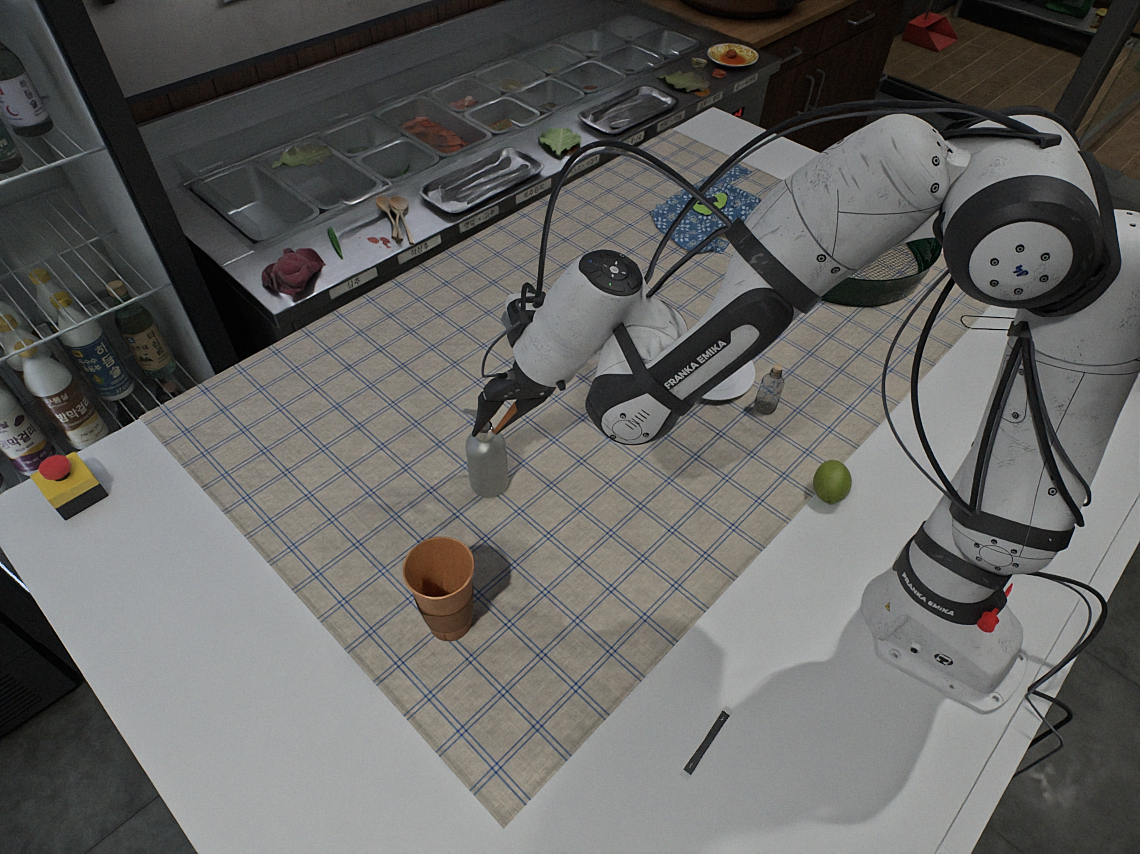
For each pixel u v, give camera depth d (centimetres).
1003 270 56.7
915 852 87.5
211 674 99.2
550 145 195.1
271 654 101.2
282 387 133.2
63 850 163.2
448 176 183.1
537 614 105.9
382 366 137.2
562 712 97.0
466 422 128.9
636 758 93.6
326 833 87.2
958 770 93.6
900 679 101.1
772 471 123.6
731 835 88.2
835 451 126.7
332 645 102.2
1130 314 61.7
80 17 109.2
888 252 164.0
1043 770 179.2
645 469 123.2
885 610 102.1
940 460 126.1
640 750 94.2
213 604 105.7
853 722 97.1
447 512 116.7
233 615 104.7
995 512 73.7
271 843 86.4
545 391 100.2
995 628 96.0
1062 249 54.8
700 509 118.3
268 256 163.4
